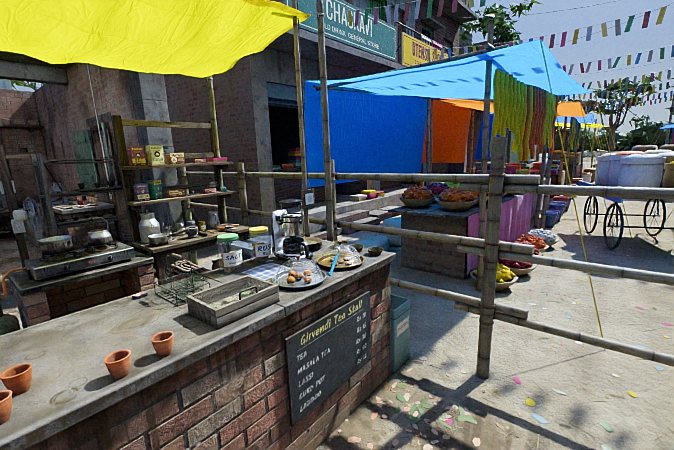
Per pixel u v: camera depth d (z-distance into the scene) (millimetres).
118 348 1137
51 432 832
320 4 2351
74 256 2399
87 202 5595
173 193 3075
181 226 3150
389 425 1852
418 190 4129
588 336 1853
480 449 1684
